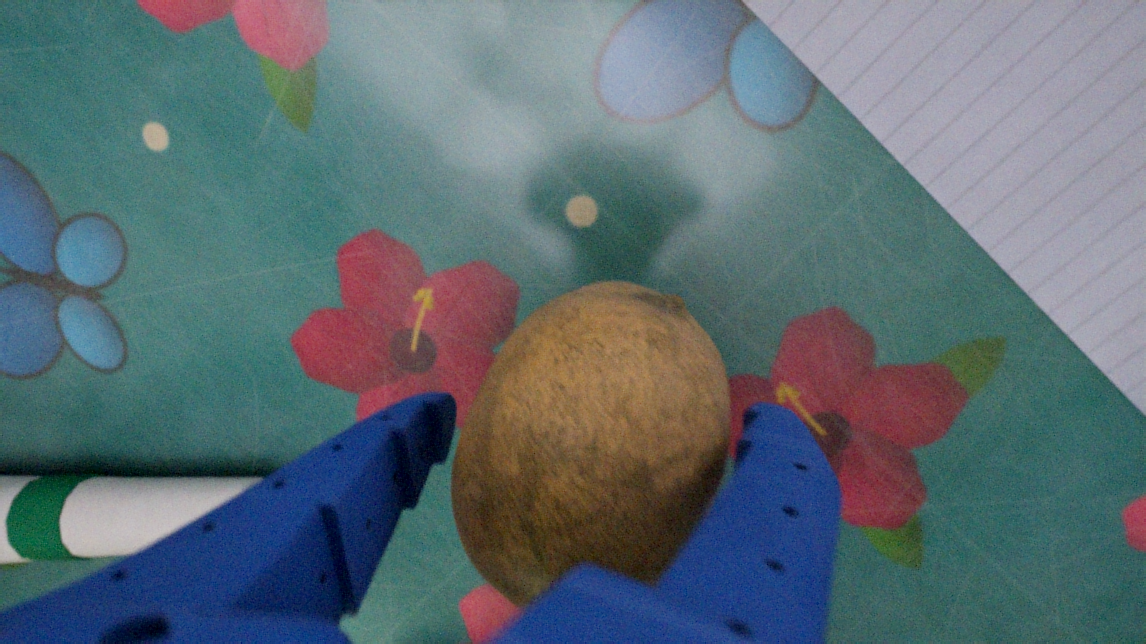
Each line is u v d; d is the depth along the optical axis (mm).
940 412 199
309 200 203
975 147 175
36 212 216
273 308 217
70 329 229
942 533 212
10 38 199
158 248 215
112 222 214
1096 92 167
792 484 80
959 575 216
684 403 86
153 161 206
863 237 186
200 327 222
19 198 216
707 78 178
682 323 96
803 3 169
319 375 222
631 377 84
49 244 220
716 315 199
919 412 200
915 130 175
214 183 205
